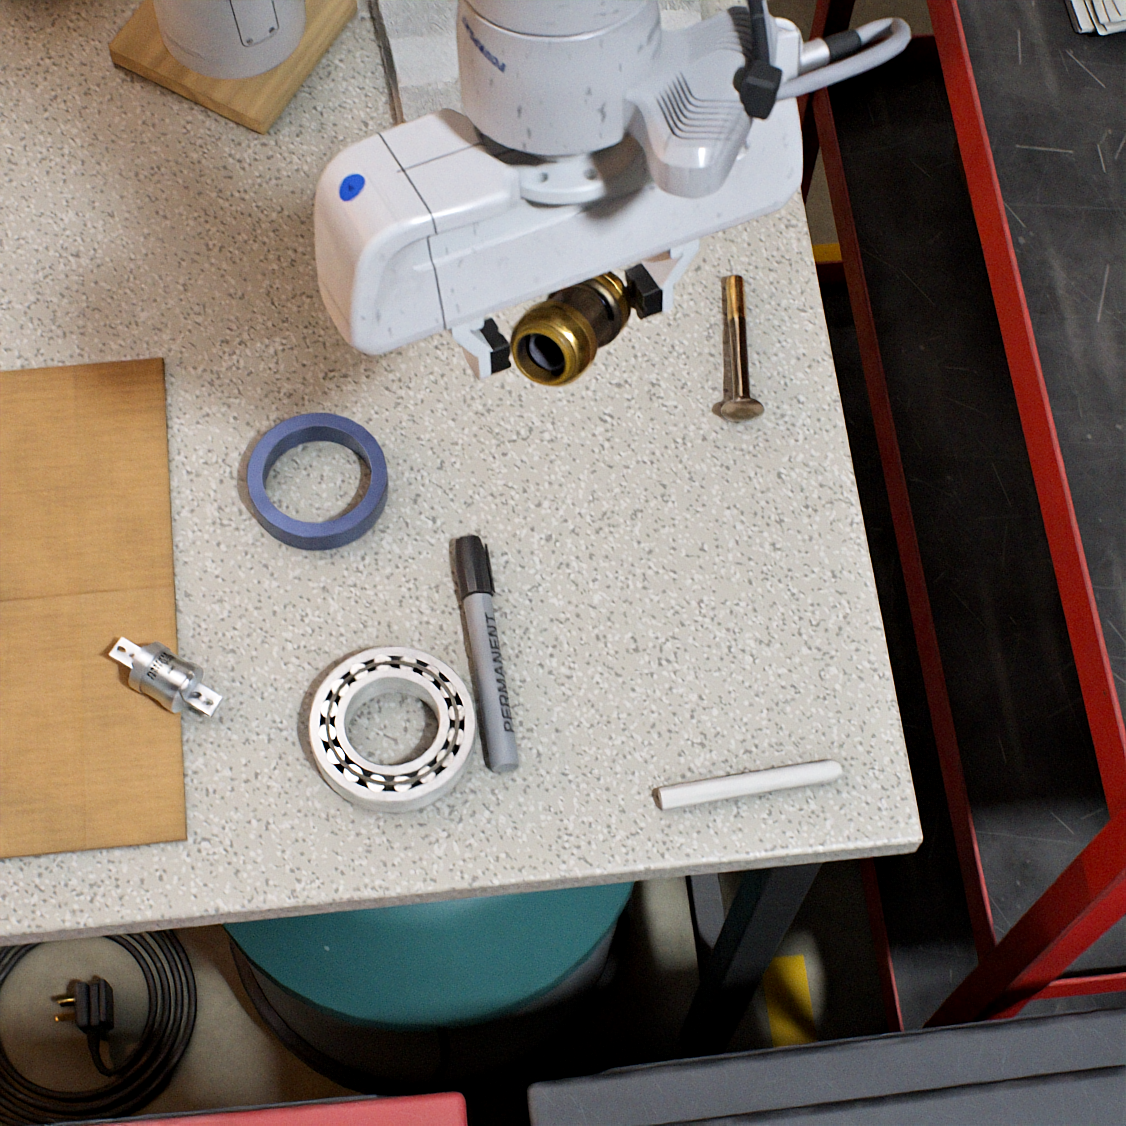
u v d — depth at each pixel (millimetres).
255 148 1339
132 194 1323
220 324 1289
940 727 1527
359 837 1165
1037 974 1371
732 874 1986
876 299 1685
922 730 1907
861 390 2041
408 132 820
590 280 905
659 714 1198
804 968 1952
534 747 1188
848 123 1750
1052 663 1567
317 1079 1901
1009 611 1582
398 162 810
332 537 1217
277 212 1321
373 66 1366
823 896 1980
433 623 1216
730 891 1980
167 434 1258
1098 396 1266
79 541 1225
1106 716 1157
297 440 1251
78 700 1187
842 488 1257
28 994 1924
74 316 1288
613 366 1285
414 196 799
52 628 1203
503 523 1242
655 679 1206
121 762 1173
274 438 1237
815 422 1273
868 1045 1224
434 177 804
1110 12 1353
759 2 784
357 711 1193
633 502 1249
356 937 1515
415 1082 1815
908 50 1750
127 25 1352
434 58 1345
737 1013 1712
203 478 1248
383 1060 1740
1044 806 1523
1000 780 1530
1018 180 1325
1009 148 1334
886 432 1607
